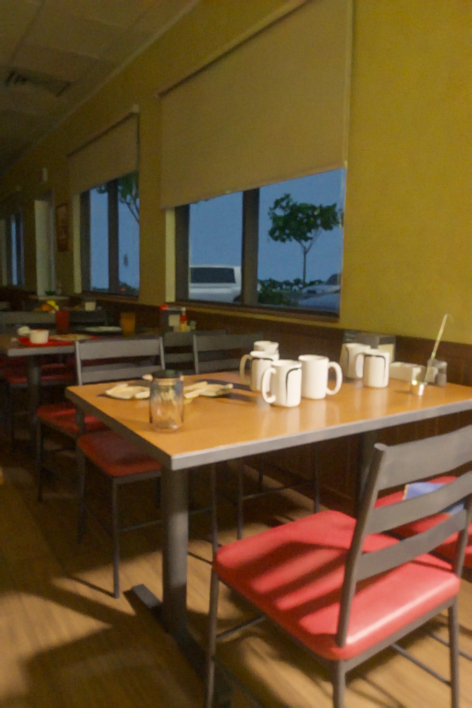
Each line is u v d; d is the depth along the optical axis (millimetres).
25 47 3941
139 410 1394
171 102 3565
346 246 2323
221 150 3067
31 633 1585
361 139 2206
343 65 2225
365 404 1507
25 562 1988
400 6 1989
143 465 1772
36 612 1688
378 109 2119
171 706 1321
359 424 1328
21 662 1460
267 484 2815
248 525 2338
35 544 2127
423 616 1041
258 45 2716
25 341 2796
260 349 1888
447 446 893
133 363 2318
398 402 1538
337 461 2452
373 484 808
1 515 2378
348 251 2314
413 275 2034
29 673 1419
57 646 1532
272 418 1338
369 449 1894
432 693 1371
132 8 3353
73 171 5475
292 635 989
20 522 2315
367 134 2177
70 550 2088
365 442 1895
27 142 6813
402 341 2077
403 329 2091
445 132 1872
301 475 2677
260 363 1619
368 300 2236
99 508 2479
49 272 7248
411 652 1531
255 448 1153
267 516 2431
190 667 1461
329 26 2280
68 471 2945
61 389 3732
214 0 3079
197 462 1074
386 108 2085
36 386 2920
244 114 2856
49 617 1665
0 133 6377
